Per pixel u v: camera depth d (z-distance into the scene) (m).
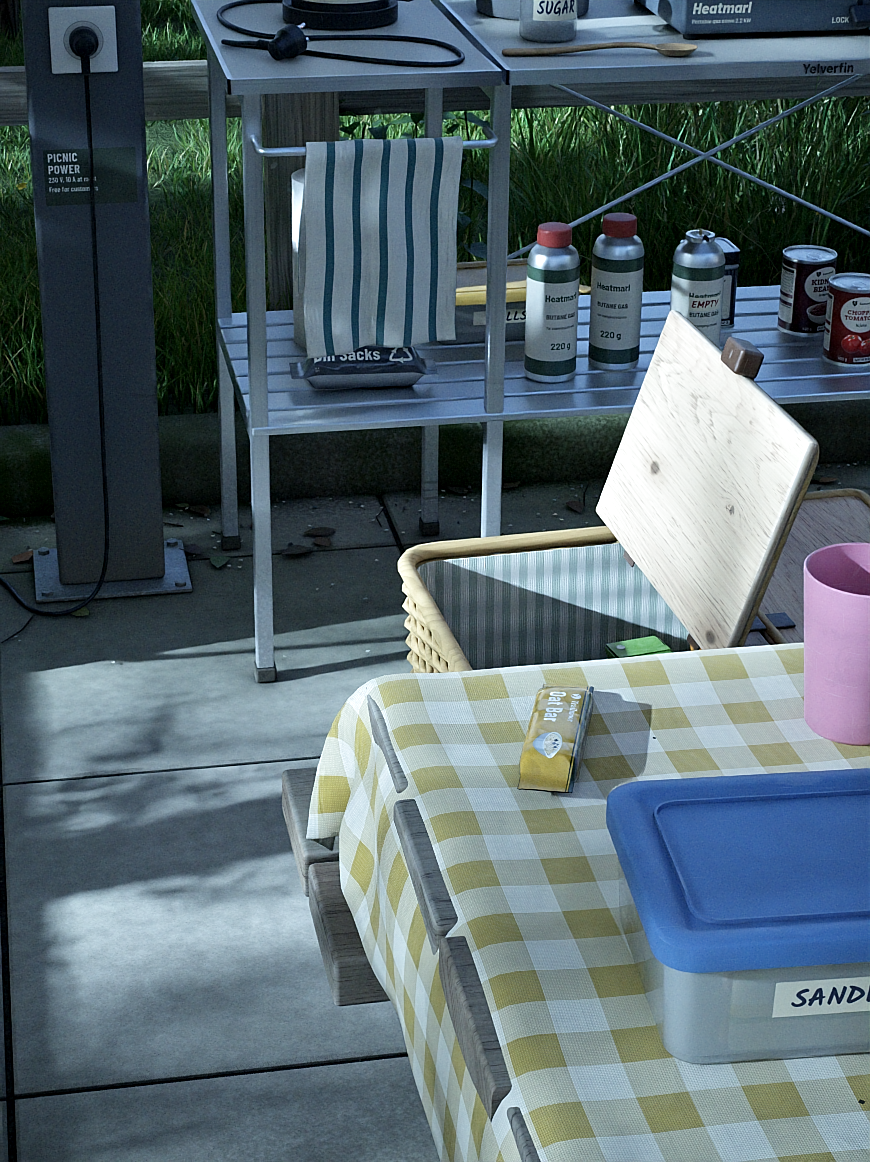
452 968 1.098
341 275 2.640
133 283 3.006
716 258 2.885
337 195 2.598
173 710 2.870
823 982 1.008
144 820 2.628
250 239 2.679
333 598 3.170
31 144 2.904
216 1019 2.283
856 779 1.116
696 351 1.691
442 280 2.677
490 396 2.827
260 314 2.722
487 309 2.787
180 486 3.450
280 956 2.385
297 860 1.782
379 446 3.486
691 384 1.688
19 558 3.268
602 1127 0.985
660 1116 0.995
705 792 1.106
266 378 2.759
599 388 2.923
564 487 3.538
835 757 1.285
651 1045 1.041
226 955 2.385
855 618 1.255
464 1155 1.070
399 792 1.254
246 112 2.613
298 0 2.843
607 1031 1.050
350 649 3.029
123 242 2.980
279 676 2.957
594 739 1.300
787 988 1.008
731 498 1.592
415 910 1.179
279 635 3.064
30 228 4.386
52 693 2.907
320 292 2.644
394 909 1.212
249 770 2.736
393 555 3.302
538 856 1.186
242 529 3.378
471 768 1.266
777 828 1.079
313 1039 2.256
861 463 3.643
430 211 2.636
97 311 2.964
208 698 2.900
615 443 3.563
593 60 2.687
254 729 2.828
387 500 3.483
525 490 3.525
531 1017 1.054
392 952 1.220
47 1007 2.297
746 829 1.078
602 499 1.799
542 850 1.192
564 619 1.831
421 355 3.027
